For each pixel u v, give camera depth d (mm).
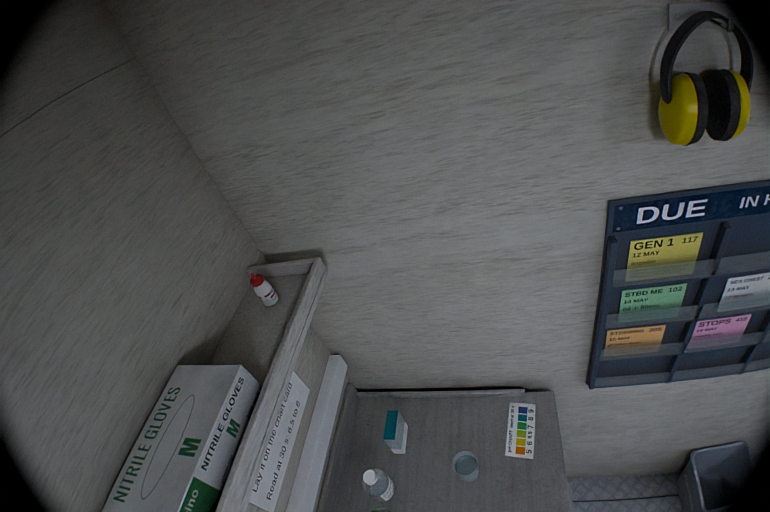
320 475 853
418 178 629
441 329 910
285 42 506
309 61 520
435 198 651
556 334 862
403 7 456
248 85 556
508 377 1019
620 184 579
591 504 1440
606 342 838
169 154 597
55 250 407
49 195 404
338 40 496
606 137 531
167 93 580
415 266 774
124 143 515
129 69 528
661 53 438
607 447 1275
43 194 397
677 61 440
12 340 344
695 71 443
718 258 611
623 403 1044
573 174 581
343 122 579
